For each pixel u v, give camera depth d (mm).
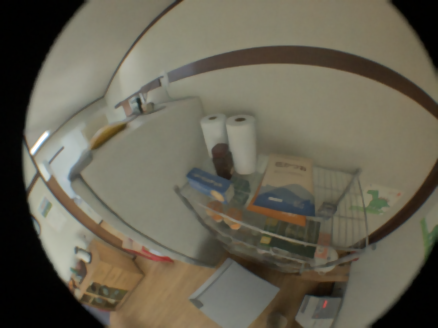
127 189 333
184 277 1080
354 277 471
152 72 647
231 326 283
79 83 404
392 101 196
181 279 1049
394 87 159
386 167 324
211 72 502
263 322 539
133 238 341
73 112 881
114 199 283
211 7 285
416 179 189
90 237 574
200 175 449
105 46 298
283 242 503
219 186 399
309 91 379
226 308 409
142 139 372
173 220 561
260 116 539
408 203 250
